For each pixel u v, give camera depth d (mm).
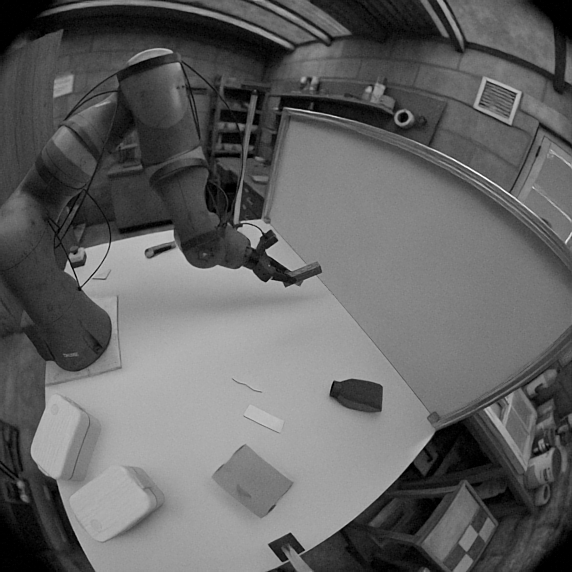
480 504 361
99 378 404
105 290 601
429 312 528
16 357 726
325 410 521
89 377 393
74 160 209
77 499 129
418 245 518
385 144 505
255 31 1093
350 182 656
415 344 583
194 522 248
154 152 309
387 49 794
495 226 331
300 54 1376
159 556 150
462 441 919
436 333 517
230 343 606
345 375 613
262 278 581
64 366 352
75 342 360
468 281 417
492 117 557
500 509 328
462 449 835
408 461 431
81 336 377
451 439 1054
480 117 612
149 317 589
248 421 459
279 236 1098
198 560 175
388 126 1052
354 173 631
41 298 244
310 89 1352
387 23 615
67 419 232
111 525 129
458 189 383
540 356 256
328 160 706
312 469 400
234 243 514
